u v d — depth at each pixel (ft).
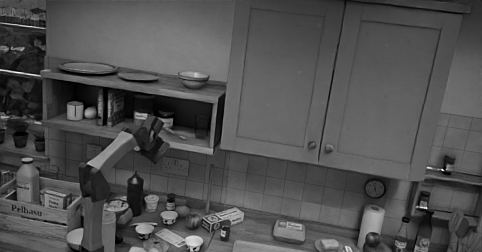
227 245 6.448
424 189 6.705
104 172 4.873
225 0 6.582
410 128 5.543
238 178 7.215
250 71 5.727
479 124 6.327
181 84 6.607
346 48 5.415
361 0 5.193
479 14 6.009
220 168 7.231
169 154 7.335
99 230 5.064
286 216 7.213
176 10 6.754
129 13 6.901
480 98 6.278
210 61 6.852
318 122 5.706
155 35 6.912
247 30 5.577
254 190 7.217
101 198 4.875
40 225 6.055
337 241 6.939
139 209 6.970
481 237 6.093
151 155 5.683
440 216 6.547
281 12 5.473
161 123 5.500
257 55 5.659
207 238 6.573
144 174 7.512
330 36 5.414
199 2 6.661
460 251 6.347
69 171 7.763
